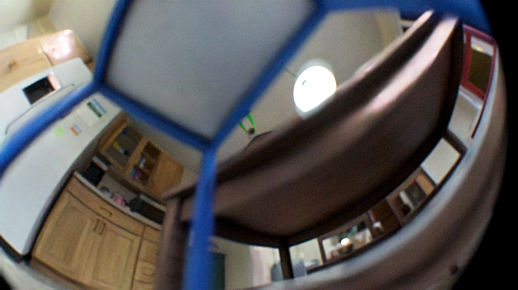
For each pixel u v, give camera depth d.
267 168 0.306
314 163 0.237
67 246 0.314
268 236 0.662
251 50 0.253
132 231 0.843
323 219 0.631
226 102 0.307
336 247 3.094
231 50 0.252
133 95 0.288
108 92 0.255
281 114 2.237
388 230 1.051
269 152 0.316
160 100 0.299
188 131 0.342
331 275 0.110
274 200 0.433
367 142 0.322
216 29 0.230
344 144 0.215
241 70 0.273
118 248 0.638
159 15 0.206
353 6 0.120
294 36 0.223
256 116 2.246
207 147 0.339
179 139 0.324
